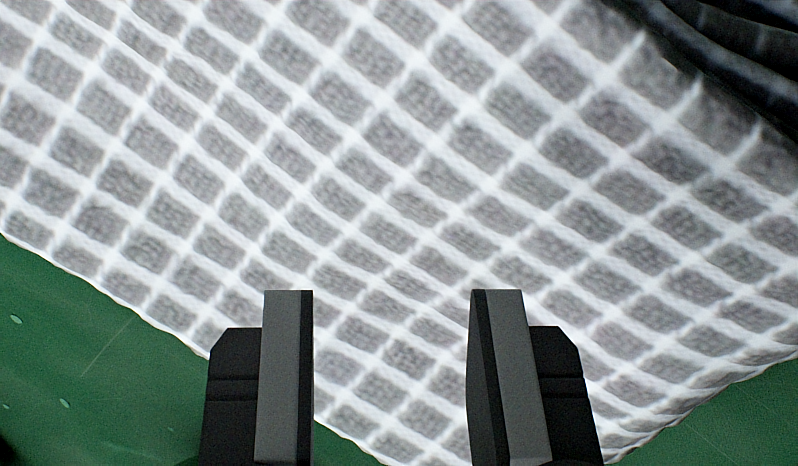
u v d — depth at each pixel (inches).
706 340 10.14
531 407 7.28
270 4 9.41
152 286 11.87
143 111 10.95
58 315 19.47
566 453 7.24
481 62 8.89
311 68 9.62
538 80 8.77
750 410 15.38
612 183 9.15
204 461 7.14
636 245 9.56
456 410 12.01
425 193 9.95
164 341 18.94
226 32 9.76
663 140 8.66
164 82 10.61
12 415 22.59
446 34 8.88
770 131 8.48
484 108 9.14
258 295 11.68
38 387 21.45
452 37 8.88
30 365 20.97
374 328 11.60
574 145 9.03
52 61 10.93
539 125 9.04
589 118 8.78
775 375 14.76
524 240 9.95
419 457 12.42
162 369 19.57
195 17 9.81
